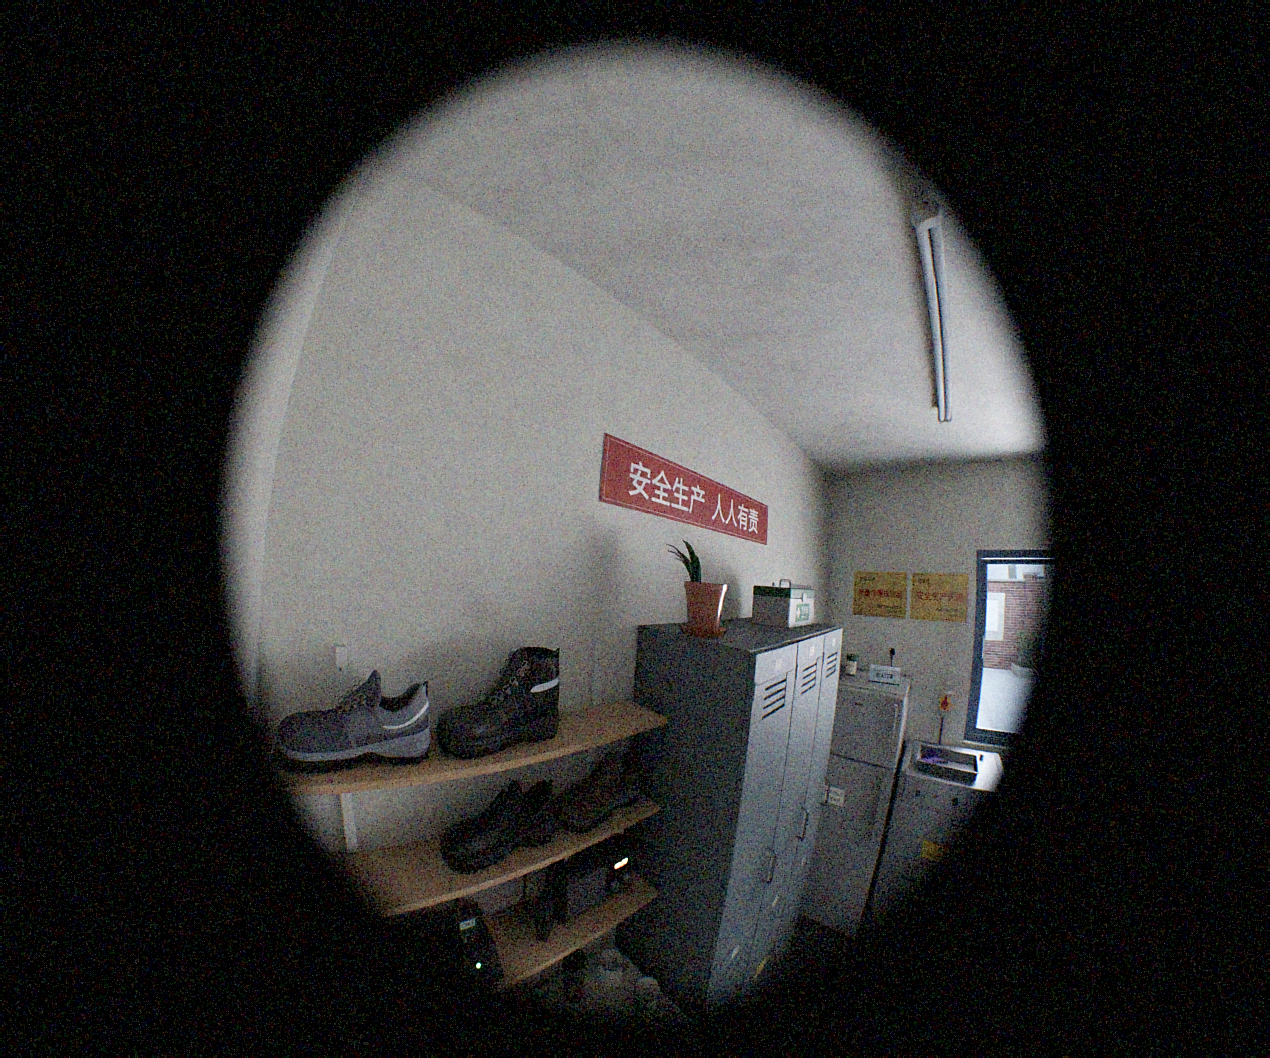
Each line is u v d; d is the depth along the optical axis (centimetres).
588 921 73.4
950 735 170.0
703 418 139.5
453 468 73.4
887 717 158.9
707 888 78.9
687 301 105.7
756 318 108.4
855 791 163.3
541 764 86.1
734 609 153.2
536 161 61.8
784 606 127.0
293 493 50.1
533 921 70.4
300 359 49.7
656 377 120.4
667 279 97.3
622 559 108.0
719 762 83.6
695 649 94.3
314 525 53.0
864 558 232.9
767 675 85.6
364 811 54.7
